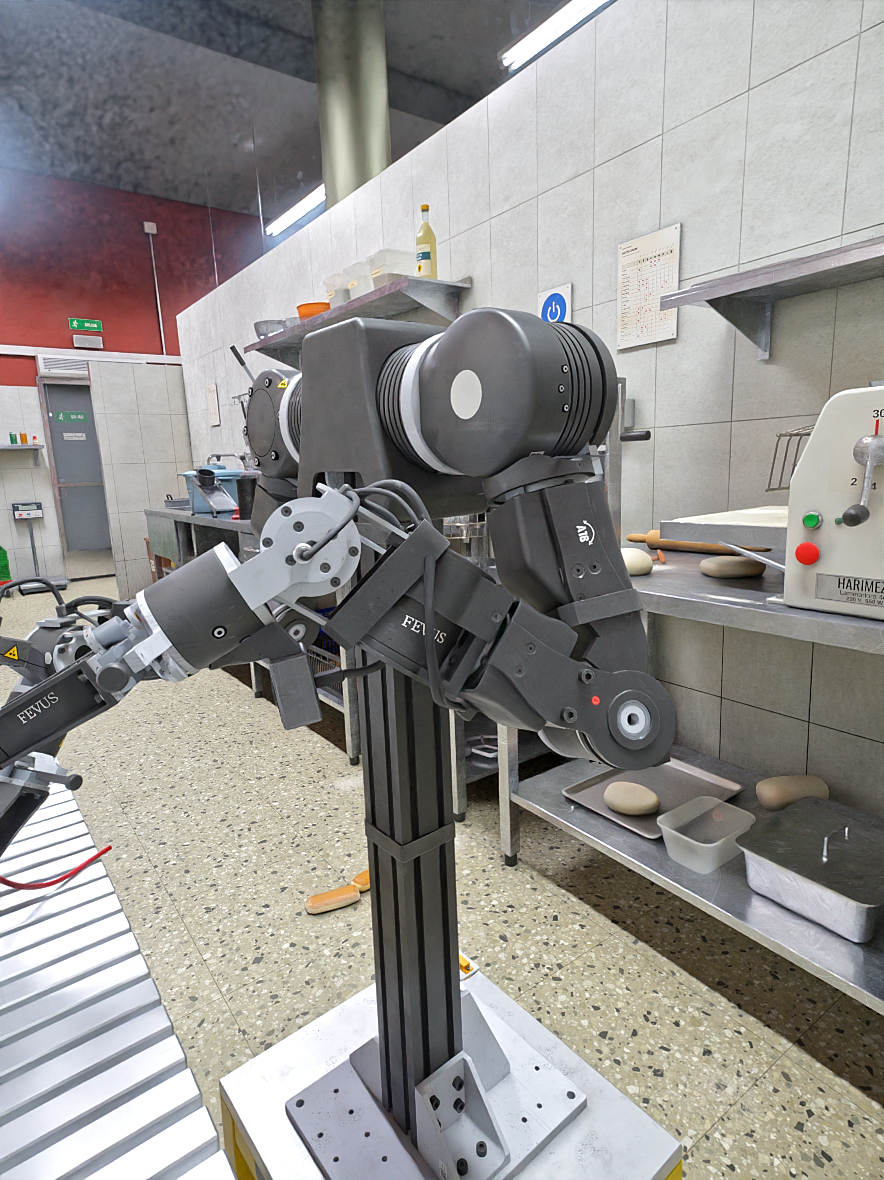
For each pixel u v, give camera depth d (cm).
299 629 75.2
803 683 182.0
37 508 697.4
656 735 40.3
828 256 135.8
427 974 64.2
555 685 39.3
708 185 185.0
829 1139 115.3
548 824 211.4
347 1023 81.9
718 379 189.6
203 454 567.8
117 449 559.7
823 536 112.8
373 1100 71.1
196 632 37.0
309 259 371.6
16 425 686.4
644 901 174.2
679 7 185.8
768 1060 129.4
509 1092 71.4
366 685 62.3
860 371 161.3
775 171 171.0
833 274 150.2
